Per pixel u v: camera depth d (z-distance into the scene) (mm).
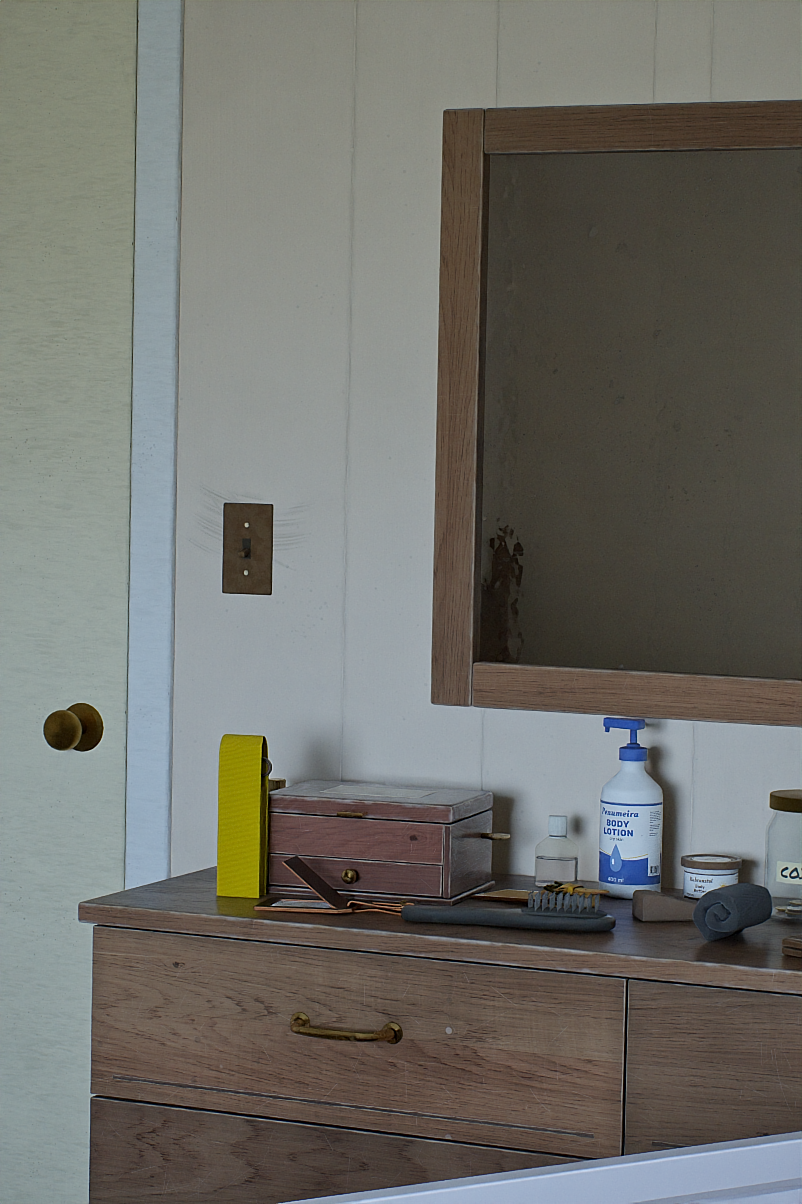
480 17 3642
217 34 3790
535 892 3469
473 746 3689
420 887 3414
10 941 3979
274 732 3801
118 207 3862
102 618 3899
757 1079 3072
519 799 3667
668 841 3590
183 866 3864
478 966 3195
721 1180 2358
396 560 3720
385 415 3718
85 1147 3945
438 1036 3217
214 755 3838
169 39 3804
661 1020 3112
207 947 3328
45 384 3918
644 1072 3122
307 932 3263
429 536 3701
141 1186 3377
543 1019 3166
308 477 3765
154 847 3866
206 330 3815
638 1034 3123
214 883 3535
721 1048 3086
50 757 3940
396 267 3702
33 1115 3976
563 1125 3163
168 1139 3360
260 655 3804
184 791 3858
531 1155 3179
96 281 3880
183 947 3341
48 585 3930
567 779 3640
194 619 3841
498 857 3682
